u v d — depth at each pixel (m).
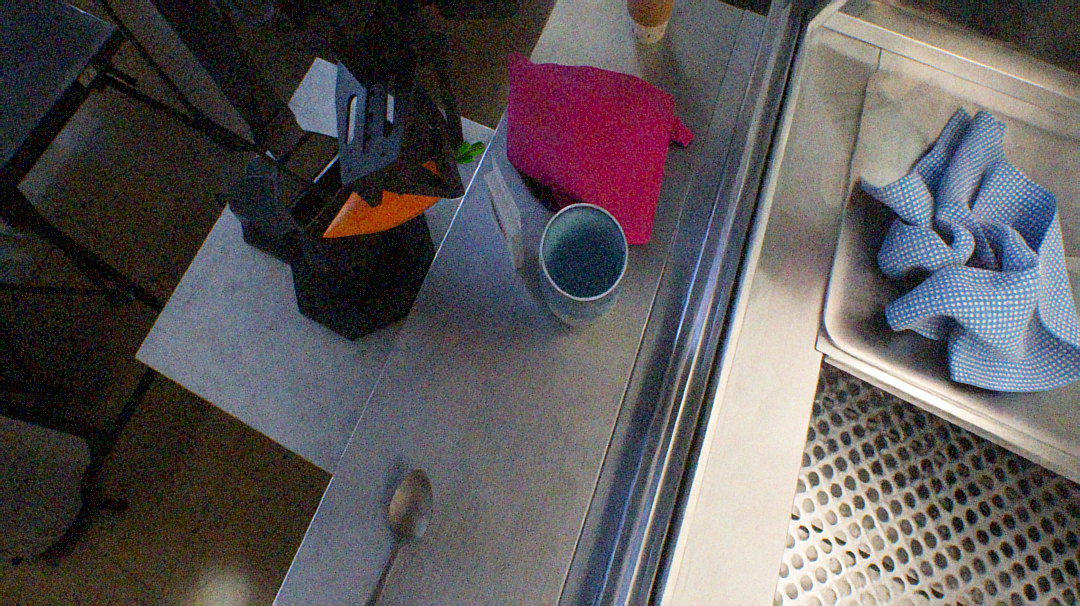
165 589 1.292
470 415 0.525
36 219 0.959
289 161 0.578
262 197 0.716
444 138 0.339
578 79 0.638
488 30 1.880
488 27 1.885
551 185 0.583
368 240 0.659
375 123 0.303
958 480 0.644
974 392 0.491
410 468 0.509
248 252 0.750
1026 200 0.526
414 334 0.555
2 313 1.551
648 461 0.485
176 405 1.447
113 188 1.691
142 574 1.305
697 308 0.533
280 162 0.575
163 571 1.306
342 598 0.472
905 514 0.633
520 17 1.898
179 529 1.339
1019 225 0.529
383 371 0.542
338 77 0.333
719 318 0.521
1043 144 0.587
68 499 1.277
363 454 0.514
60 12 0.930
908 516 0.632
